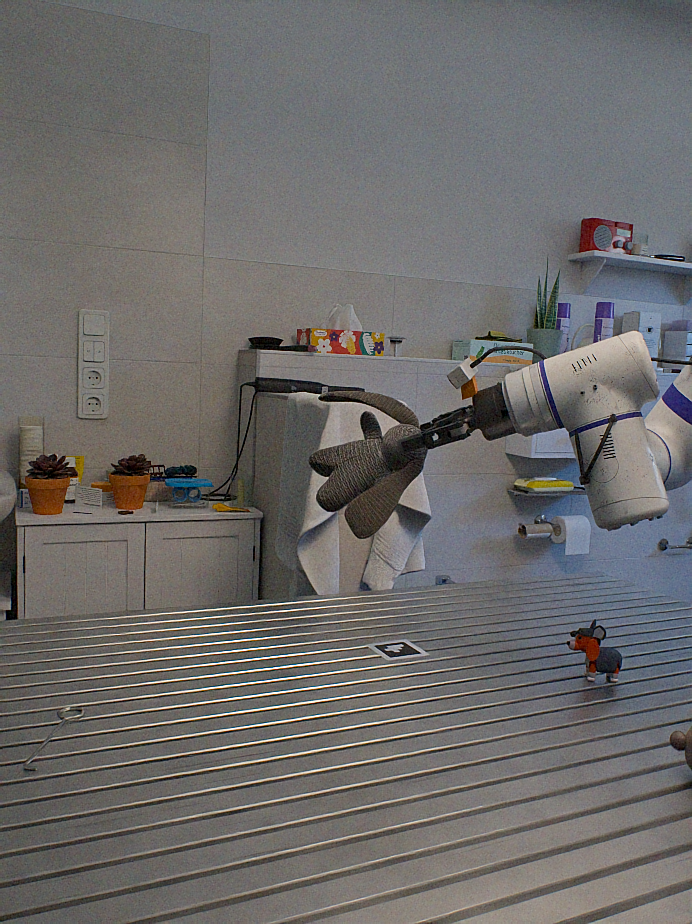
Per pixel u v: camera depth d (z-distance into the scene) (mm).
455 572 2478
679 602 1570
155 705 980
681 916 630
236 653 1172
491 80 2525
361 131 2377
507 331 2656
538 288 2568
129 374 2195
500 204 2595
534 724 976
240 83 2220
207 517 2016
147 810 748
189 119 2170
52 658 1116
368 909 624
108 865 670
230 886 644
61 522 1878
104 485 2076
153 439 2244
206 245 2242
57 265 2087
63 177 2065
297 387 2134
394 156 2429
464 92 2493
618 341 1057
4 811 733
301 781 816
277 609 1395
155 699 997
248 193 2269
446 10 2434
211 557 2047
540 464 2552
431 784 822
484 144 2544
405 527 1690
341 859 687
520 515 2547
